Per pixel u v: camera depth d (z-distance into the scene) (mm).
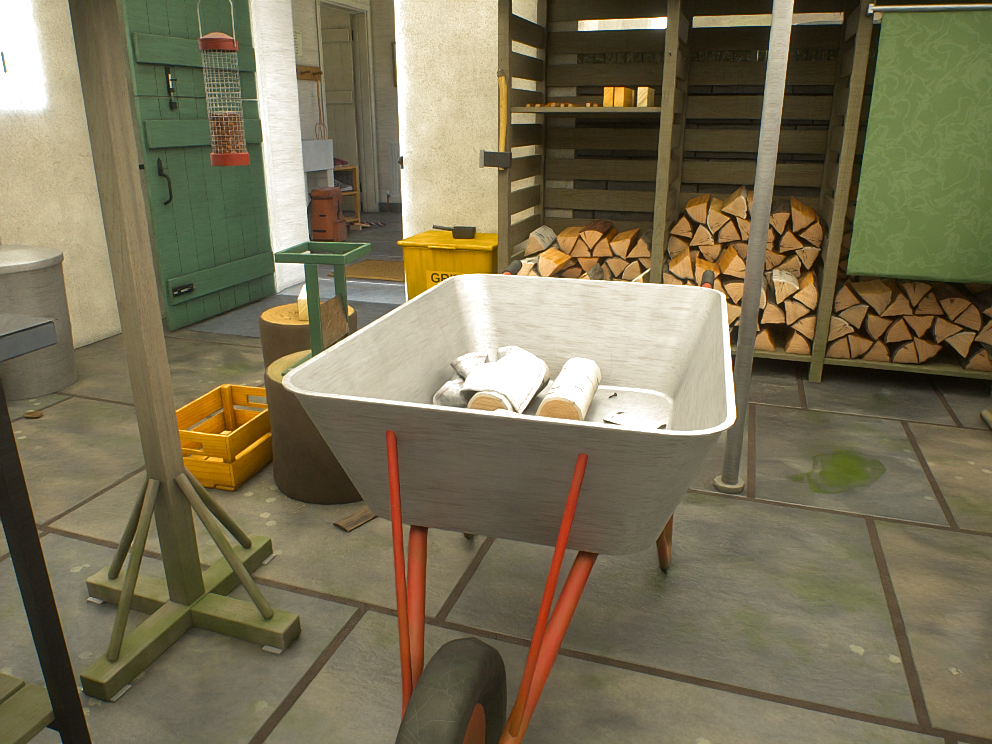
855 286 2831
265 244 4083
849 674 1327
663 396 1576
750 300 1819
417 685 854
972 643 1402
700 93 3210
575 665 1357
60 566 1651
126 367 2994
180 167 3400
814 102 3021
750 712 1244
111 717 1229
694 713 1244
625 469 893
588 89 3335
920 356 2694
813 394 2698
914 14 2303
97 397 2669
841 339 2755
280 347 2305
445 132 3614
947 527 1813
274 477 2017
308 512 1889
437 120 3608
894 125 2421
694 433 833
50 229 3054
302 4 6270
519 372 1456
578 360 1544
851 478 2060
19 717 925
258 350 3214
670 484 902
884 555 1695
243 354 3159
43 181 2997
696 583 1598
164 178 3313
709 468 2127
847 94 2632
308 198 6186
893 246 2534
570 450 898
